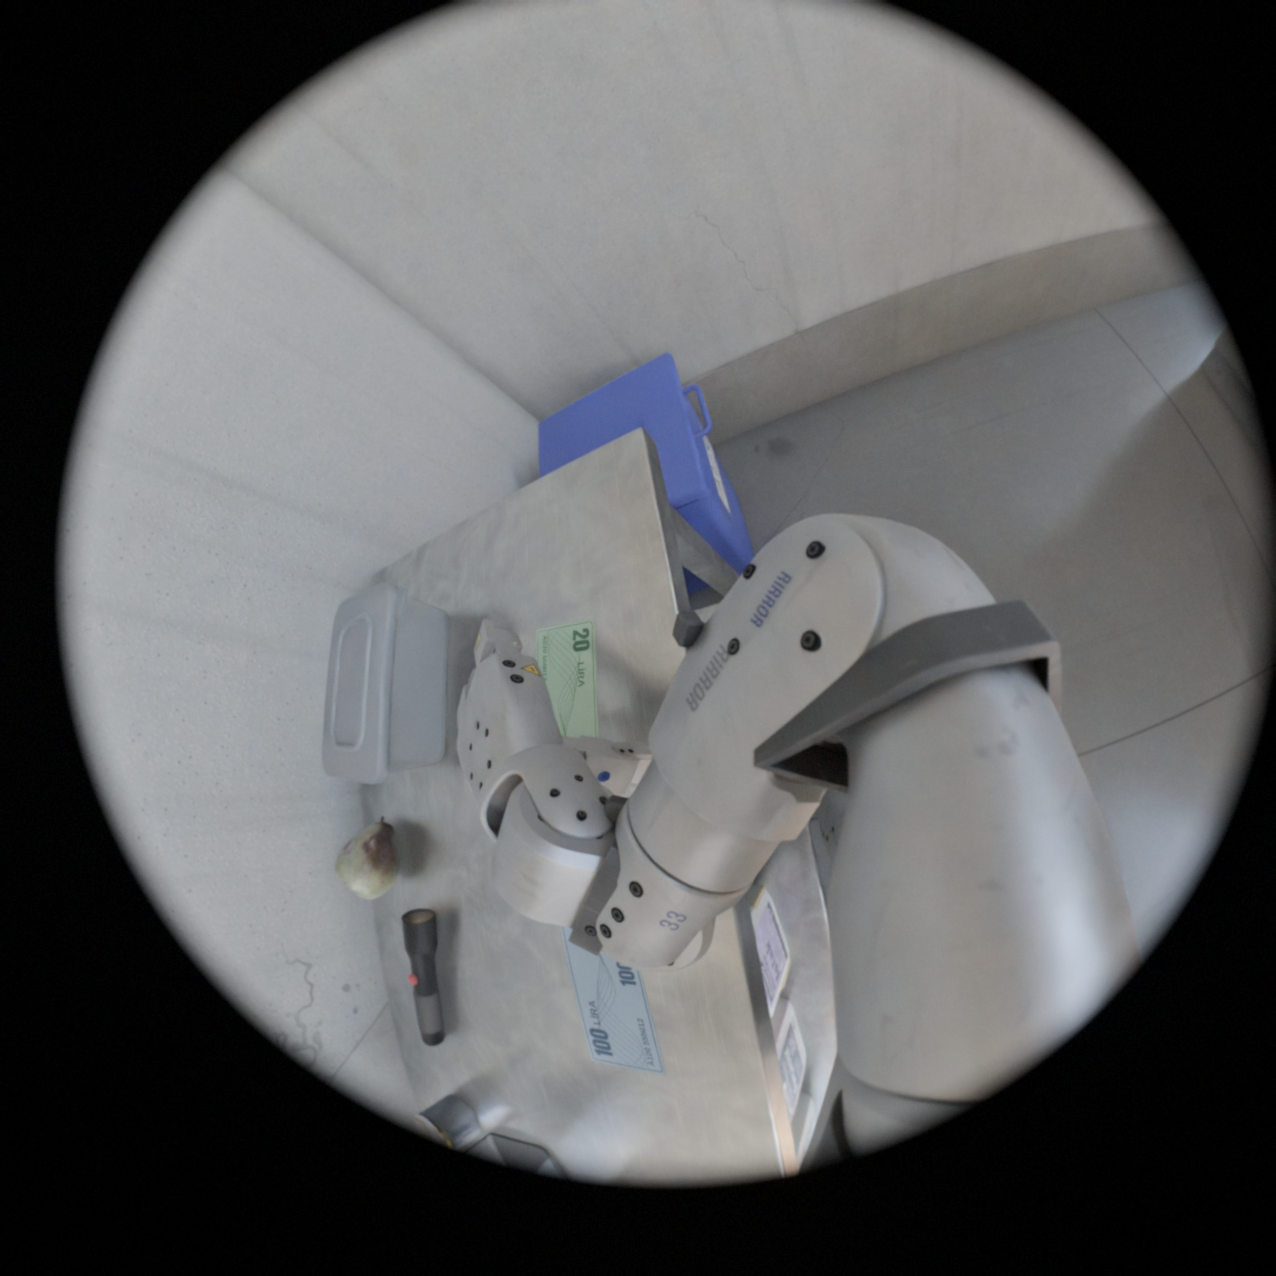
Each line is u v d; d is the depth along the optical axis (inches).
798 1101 19.72
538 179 22.56
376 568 22.25
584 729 12.44
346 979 12.12
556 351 37.27
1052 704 2.74
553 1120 8.46
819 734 3.51
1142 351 31.84
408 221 22.68
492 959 11.45
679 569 13.66
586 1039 9.24
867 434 45.92
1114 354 33.64
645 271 31.17
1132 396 31.97
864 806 2.93
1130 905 21.04
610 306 33.82
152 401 11.47
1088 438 33.93
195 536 13.11
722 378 43.93
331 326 22.18
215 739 11.91
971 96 17.19
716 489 32.68
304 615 17.44
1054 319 37.86
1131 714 26.50
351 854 12.85
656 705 11.65
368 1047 10.93
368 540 22.20
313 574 18.45
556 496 16.00
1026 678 2.78
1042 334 38.47
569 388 42.02
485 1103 9.53
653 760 5.63
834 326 38.74
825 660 3.78
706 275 32.34
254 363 16.81
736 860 4.58
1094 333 35.21
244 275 16.07
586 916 5.12
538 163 21.51
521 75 15.90
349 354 23.38
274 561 16.59
